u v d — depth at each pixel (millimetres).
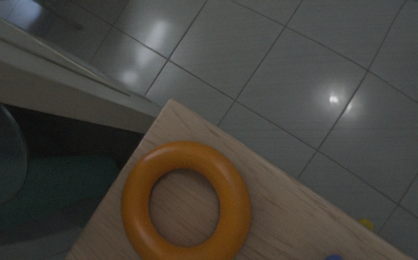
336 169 873
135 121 451
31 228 654
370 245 185
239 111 992
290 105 942
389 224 795
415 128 807
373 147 846
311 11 961
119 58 1174
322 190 878
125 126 433
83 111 337
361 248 187
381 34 876
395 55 854
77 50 1248
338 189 863
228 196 201
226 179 203
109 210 252
